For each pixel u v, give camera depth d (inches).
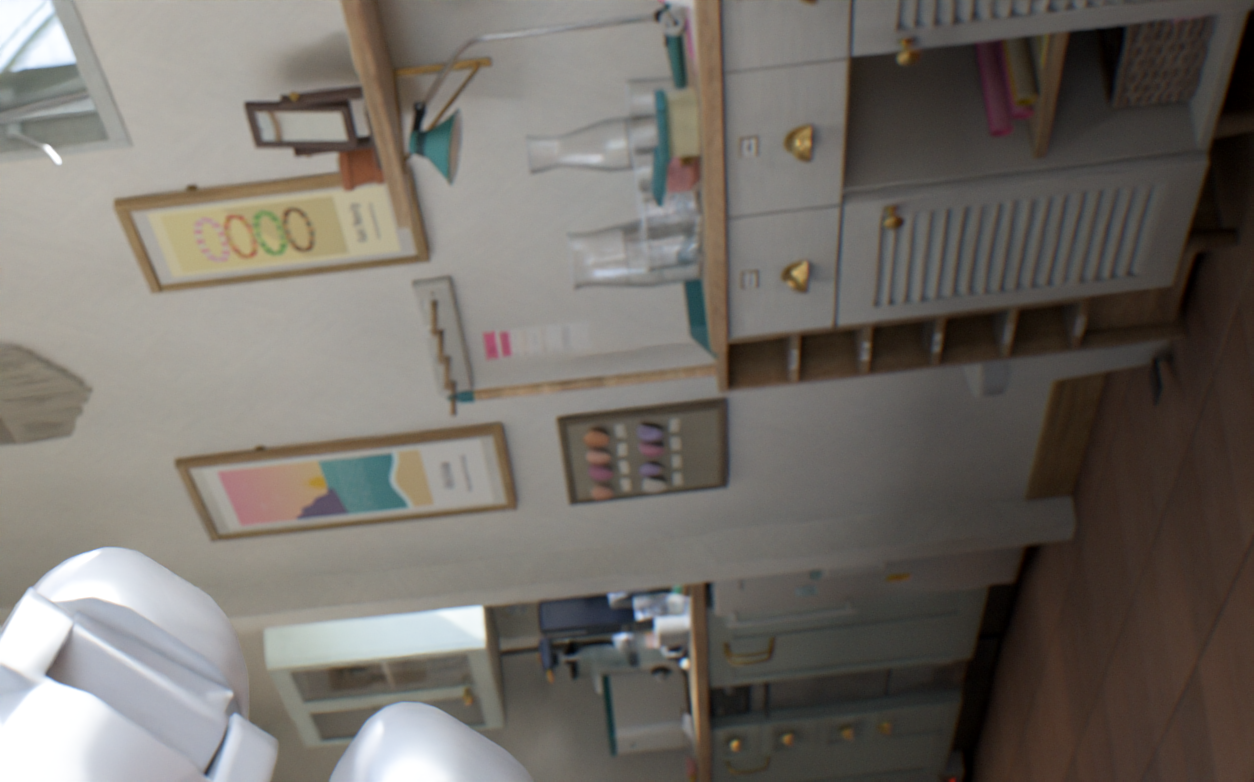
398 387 265.41
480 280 246.17
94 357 256.57
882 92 195.88
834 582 331.46
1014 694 361.03
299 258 239.51
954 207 194.99
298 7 205.39
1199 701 238.65
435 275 244.91
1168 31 181.69
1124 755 280.01
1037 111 188.20
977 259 203.40
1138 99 189.61
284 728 460.20
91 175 226.38
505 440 277.85
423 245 237.58
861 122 195.37
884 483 293.19
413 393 266.79
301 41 209.60
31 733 5.59
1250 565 213.53
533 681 430.52
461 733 7.24
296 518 291.85
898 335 233.04
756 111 181.75
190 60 211.34
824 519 301.51
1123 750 280.35
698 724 379.93
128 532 294.88
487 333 255.69
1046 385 272.61
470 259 242.49
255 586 309.61
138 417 268.84
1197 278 222.72
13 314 248.04
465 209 234.31
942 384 271.05
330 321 252.10
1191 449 232.18
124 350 255.54
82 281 242.94
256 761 6.04
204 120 219.37
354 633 392.85
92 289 244.38
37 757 5.48
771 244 198.77
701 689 366.26
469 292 248.17
